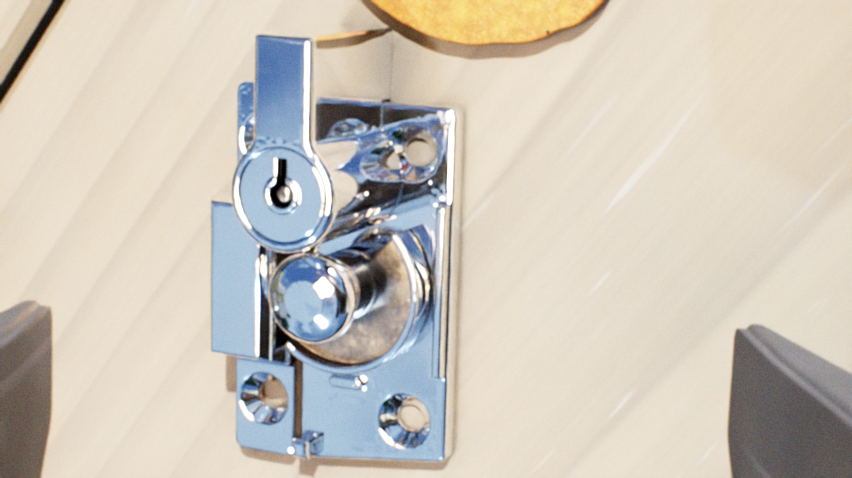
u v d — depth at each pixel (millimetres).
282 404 245
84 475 266
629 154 217
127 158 252
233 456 253
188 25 243
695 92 212
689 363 219
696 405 219
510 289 228
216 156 245
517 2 217
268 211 215
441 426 233
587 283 223
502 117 224
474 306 231
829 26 203
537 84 221
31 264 263
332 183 210
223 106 243
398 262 228
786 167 208
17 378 139
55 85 255
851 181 205
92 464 265
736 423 151
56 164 258
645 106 215
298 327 224
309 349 237
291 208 213
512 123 223
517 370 230
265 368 243
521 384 230
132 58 248
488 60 223
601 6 215
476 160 227
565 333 225
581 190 221
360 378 237
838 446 122
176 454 257
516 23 217
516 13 217
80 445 265
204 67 243
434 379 232
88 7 250
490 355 231
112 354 259
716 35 209
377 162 222
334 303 221
